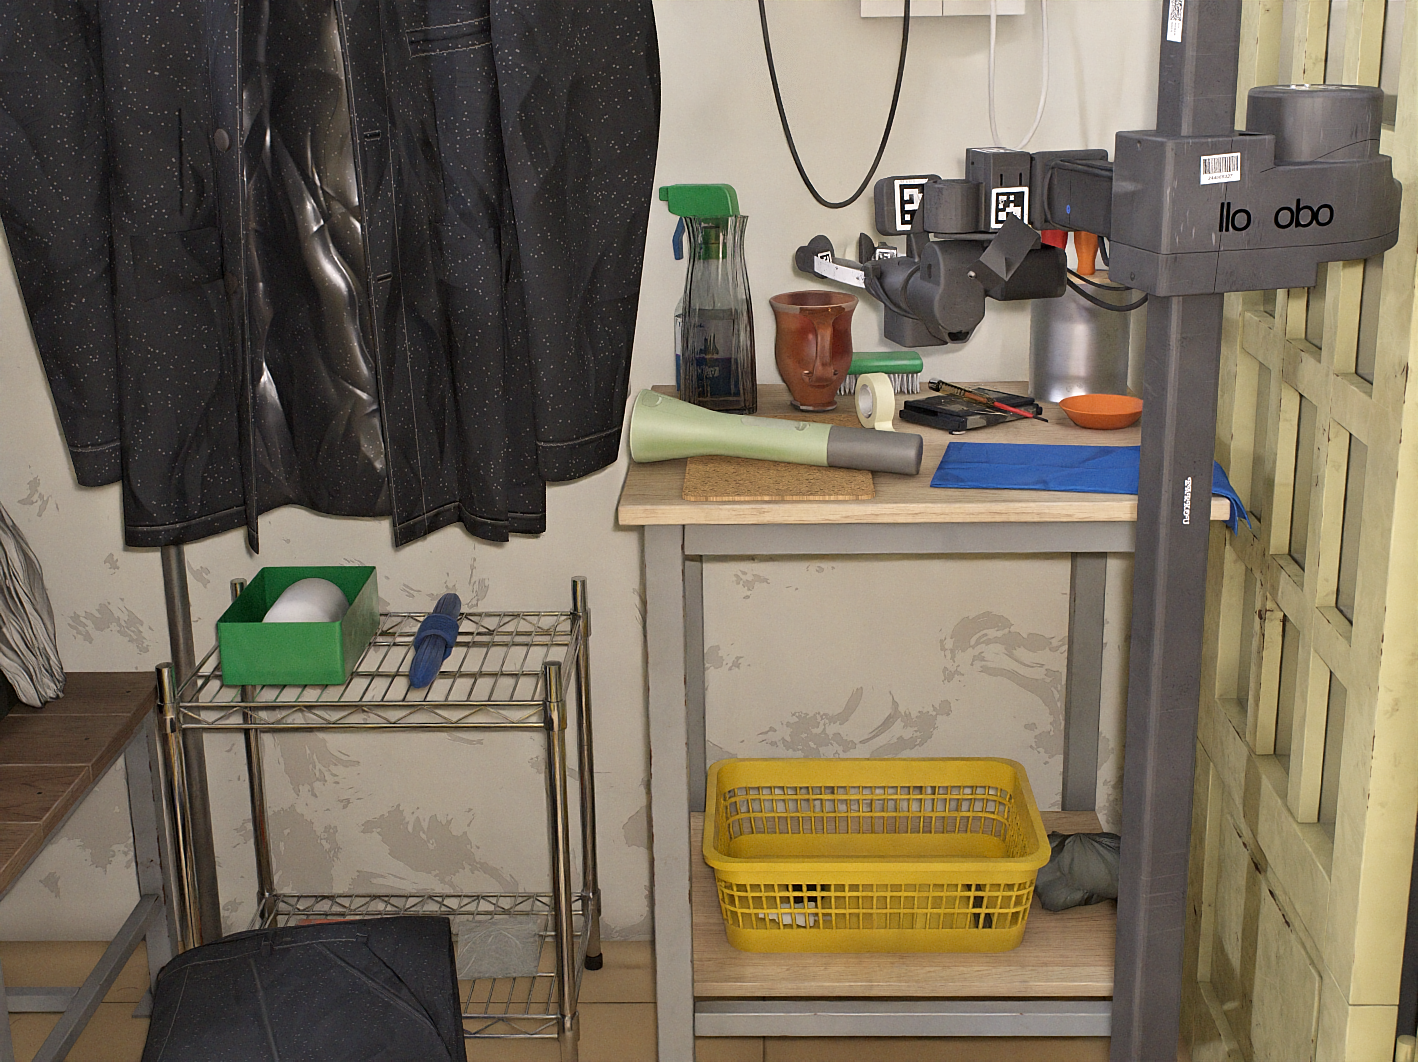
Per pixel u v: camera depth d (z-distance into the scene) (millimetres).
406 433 1778
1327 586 1590
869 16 1983
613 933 2339
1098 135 2046
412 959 1775
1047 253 1419
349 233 1786
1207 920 2013
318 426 1850
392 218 1718
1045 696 2233
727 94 2045
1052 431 1859
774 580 2201
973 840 2059
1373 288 1902
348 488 1860
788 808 2060
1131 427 1869
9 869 1696
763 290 2105
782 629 2218
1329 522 1575
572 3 1694
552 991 2037
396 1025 1653
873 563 2192
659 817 1728
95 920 2354
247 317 1712
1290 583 1672
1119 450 1770
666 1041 1794
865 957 1858
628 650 2231
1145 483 1237
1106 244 2079
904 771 2049
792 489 1653
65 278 1740
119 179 1716
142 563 2218
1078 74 2029
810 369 1926
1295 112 1171
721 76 2040
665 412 1728
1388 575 1395
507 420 1804
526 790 2287
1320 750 1633
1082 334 1941
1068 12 2011
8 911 2354
